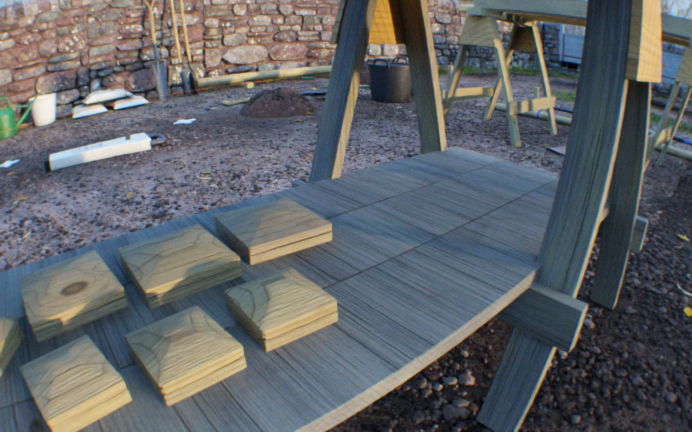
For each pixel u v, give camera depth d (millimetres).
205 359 340
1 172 1889
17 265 992
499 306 479
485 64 8029
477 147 2176
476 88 2632
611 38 457
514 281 505
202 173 1751
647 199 1521
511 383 563
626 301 877
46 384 272
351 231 638
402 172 896
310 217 606
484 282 506
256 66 5049
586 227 496
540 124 2846
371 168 919
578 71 8944
